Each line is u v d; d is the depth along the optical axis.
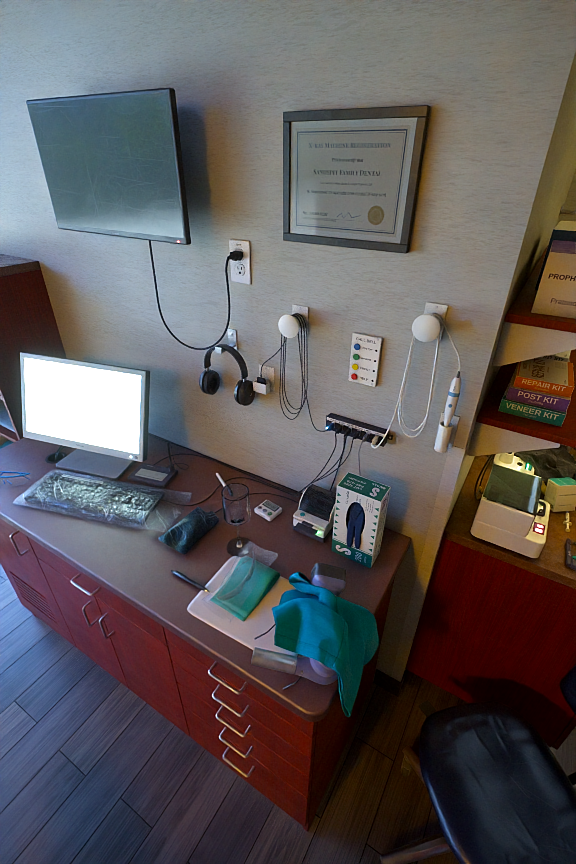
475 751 1.156
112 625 1.397
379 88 0.841
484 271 0.890
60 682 1.776
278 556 1.252
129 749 1.577
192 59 1.005
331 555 1.258
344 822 1.409
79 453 1.658
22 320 1.686
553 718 1.441
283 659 0.921
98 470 1.568
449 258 0.914
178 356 1.504
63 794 1.463
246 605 1.107
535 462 1.583
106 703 1.709
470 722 1.218
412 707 1.710
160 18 1.001
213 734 1.366
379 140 0.869
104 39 1.099
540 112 0.736
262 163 1.032
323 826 1.400
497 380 1.305
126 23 1.049
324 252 1.052
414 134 0.834
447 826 1.029
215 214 1.164
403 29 0.781
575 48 0.682
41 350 1.785
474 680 1.557
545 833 1.014
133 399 1.427
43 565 1.495
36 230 1.596
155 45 1.037
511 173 0.794
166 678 1.355
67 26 1.138
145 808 1.434
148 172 1.078
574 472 1.537
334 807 1.441
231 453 1.596
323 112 0.894
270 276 1.163
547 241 1.720
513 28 0.707
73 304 1.685
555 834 1.012
